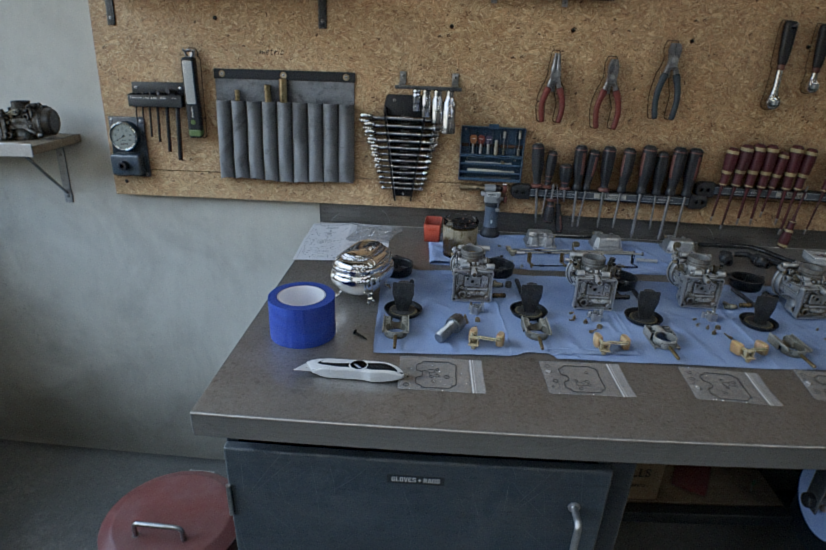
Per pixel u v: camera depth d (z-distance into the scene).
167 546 1.036
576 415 0.759
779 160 1.349
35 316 1.711
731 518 1.512
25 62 1.405
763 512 1.520
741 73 1.303
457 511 0.821
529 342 0.945
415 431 0.723
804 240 1.473
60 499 1.686
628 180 1.389
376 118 1.364
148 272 1.630
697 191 1.397
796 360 0.916
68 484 1.747
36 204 1.562
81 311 1.695
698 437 0.721
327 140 1.385
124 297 1.668
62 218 1.575
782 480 1.826
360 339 0.933
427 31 1.304
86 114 1.453
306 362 0.859
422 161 1.406
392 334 0.930
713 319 1.041
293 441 0.739
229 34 1.326
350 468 0.798
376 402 0.770
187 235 1.577
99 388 1.808
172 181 1.479
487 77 1.339
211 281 1.631
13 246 1.619
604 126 1.370
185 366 1.755
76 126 1.467
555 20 1.281
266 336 0.929
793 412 0.777
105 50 1.352
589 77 1.326
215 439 1.866
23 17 1.361
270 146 1.397
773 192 1.390
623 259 1.342
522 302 1.026
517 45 1.307
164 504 1.129
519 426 0.733
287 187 1.471
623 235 1.495
